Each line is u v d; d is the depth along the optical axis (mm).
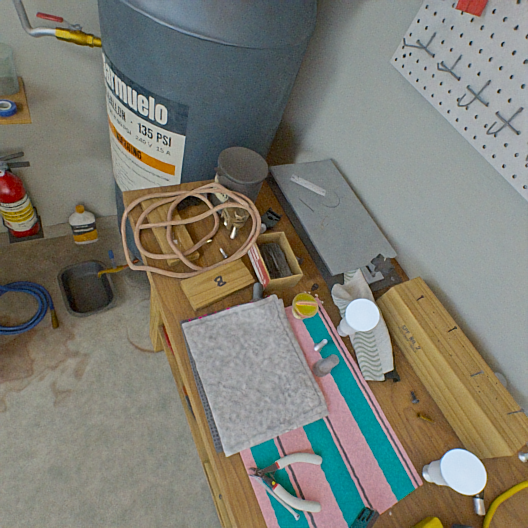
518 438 604
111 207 1664
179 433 1352
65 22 891
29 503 1132
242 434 560
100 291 1573
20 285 1487
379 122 854
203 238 753
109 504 1183
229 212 736
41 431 1243
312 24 792
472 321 756
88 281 1584
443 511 592
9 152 1231
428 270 825
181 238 734
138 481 1237
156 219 744
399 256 892
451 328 699
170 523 1197
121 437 1296
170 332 641
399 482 595
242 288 714
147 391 1403
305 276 788
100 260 1661
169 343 1201
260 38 697
